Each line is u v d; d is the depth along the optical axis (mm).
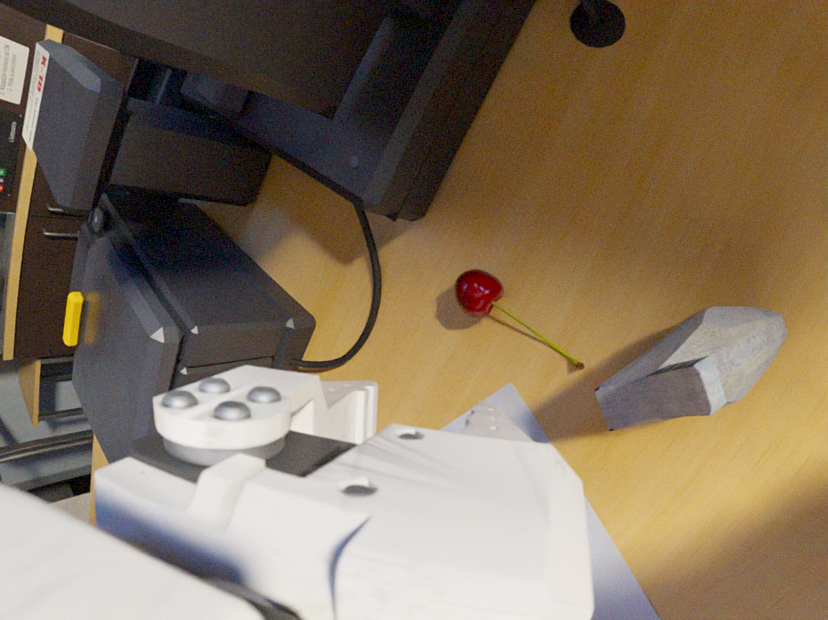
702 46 177
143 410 227
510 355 240
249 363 276
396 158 215
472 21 193
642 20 192
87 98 198
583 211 217
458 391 256
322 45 167
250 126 268
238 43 130
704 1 174
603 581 208
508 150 237
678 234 193
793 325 162
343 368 301
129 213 305
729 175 177
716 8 171
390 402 282
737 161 174
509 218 239
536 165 230
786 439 163
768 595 164
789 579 160
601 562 210
